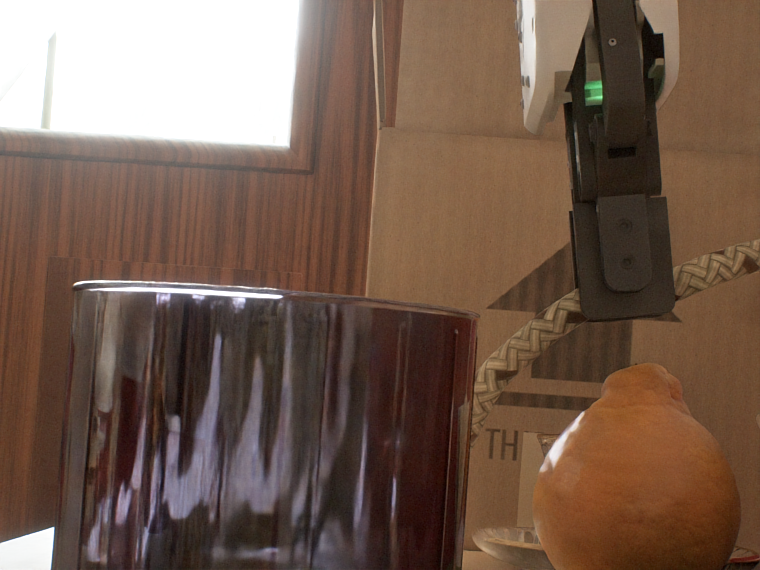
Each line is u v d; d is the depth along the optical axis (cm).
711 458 59.0
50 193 207.9
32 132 208.6
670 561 57.8
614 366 79.5
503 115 80.1
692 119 80.1
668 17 57.4
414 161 80.1
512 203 80.0
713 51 79.9
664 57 57.4
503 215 79.9
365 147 206.3
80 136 208.1
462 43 80.0
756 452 79.3
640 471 57.9
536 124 63.4
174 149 206.7
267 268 206.0
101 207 207.5
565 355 79.6
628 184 59.7
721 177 80.0
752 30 79.9
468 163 80.1
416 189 80.0
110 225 207.3
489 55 80.0
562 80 59.0
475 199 80.0
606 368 79.5
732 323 79.6
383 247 79.9
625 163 59.1
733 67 79.9
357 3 207.4
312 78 206.1
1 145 207.6
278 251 206.0
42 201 207.9
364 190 206.0
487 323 79.7
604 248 59.9
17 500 205.8
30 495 205.4
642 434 58.7
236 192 206.7
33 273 207.4
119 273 206.5
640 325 79.6
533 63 58.6
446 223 79.9
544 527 59.8
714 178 80.0
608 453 58.5
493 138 80.2
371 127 206.4
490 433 79.4
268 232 206.2
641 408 59.7
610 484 58.0
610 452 58.4
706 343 79.6
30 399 206.5
